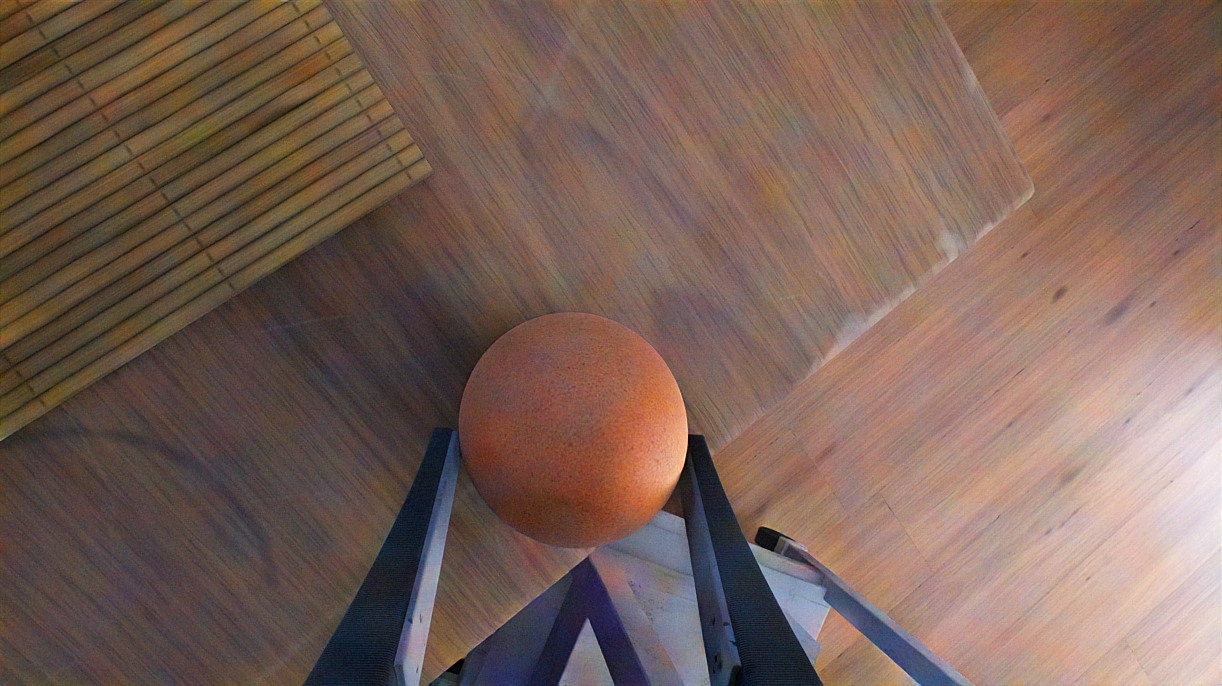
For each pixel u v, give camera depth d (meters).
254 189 0.148
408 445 0.164
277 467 0.159
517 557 0.173
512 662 0.887
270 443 0.158
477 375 0.135
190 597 0.158
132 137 0.142
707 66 0.170
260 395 0.157
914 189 0.185
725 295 0.177
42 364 0.143
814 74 0.176
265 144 0.148
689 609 0.820
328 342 0.158
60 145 0.140
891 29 0.179
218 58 0.144
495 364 0.131
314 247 0.156
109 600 0.154
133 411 0.151
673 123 0.170
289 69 0.147
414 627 0.105
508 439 0.120
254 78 0.146
